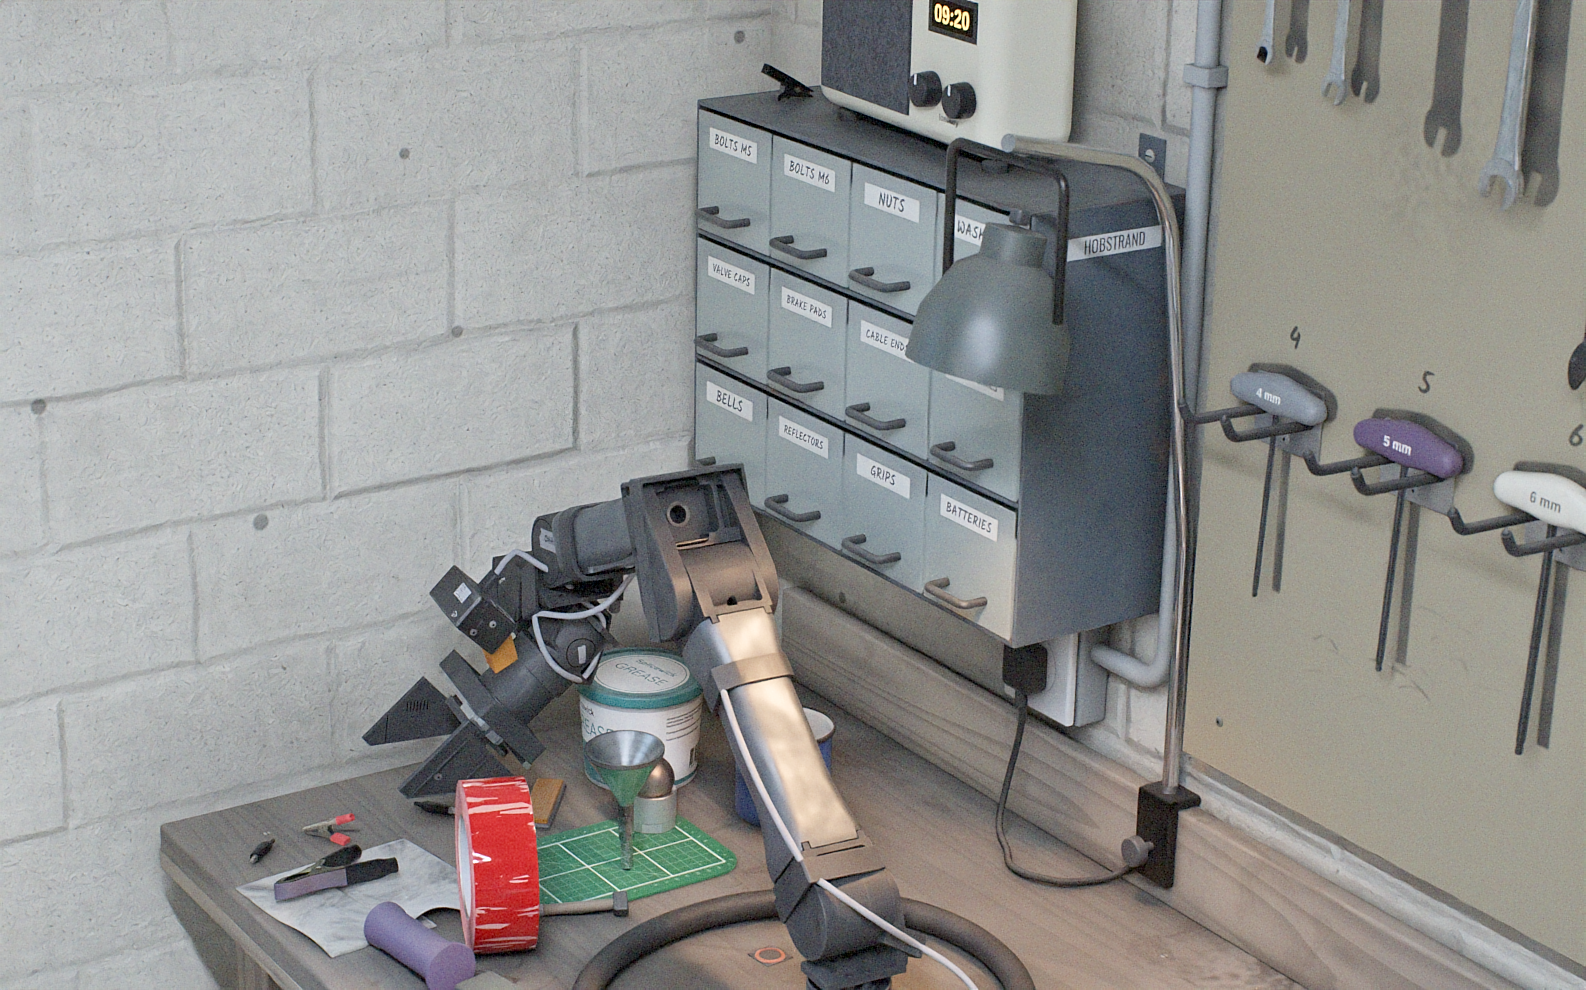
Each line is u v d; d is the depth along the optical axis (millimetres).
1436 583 2044
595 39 2581
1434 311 2003
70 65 2322
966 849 2459
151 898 2575
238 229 2443
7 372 2365
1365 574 2102
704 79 2656
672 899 2365
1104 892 2389
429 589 2645
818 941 2083
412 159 2515
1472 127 1946
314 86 2445
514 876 2207
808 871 2072
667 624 2193
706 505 2262
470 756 2419
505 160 2565
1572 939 1990
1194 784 2351
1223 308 2183
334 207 2486
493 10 2518
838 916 2074
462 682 2447
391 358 2558
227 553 2522
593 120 2603
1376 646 2105
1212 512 2231
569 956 2273
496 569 2429
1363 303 2059
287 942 2285
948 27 2263
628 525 2229
